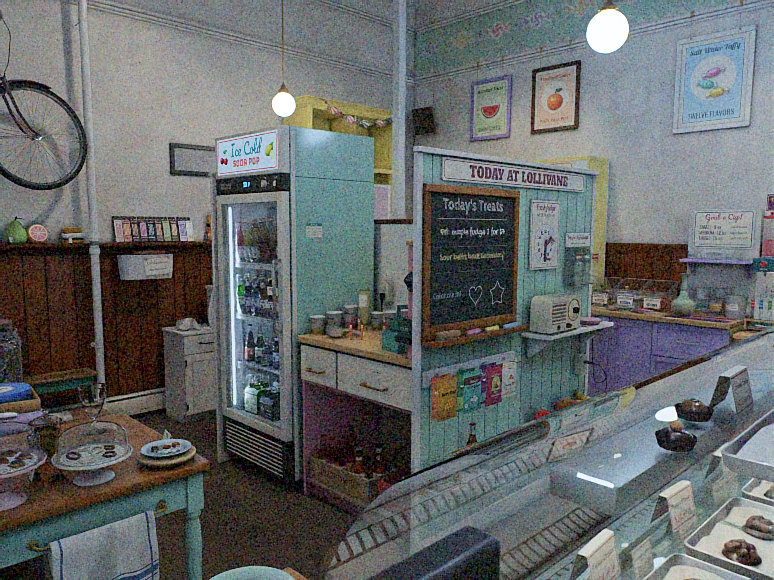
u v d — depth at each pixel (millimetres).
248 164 3381
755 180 4358
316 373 3137
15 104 3755
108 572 1649
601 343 4641
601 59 5097
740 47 4351
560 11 5327
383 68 6274
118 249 4519
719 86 4466
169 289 4857
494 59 5820
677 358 4275
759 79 4293
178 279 4901
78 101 4301
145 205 4691
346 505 3201
